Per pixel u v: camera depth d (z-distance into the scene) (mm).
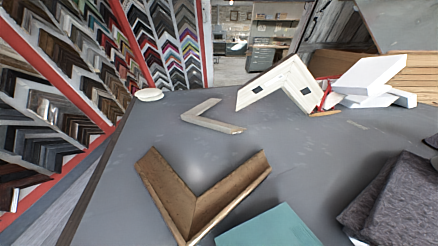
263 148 284
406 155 227
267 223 153
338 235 159
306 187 210
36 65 791
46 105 808
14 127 664
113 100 1324
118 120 1430
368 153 273
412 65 1032
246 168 222
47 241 701
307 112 388
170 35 1577
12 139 657
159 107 449
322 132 334
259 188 208
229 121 376
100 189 205
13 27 697
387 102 447
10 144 651
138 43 1623
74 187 954
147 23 1474
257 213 178
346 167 243
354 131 338
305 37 1568
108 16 1265
